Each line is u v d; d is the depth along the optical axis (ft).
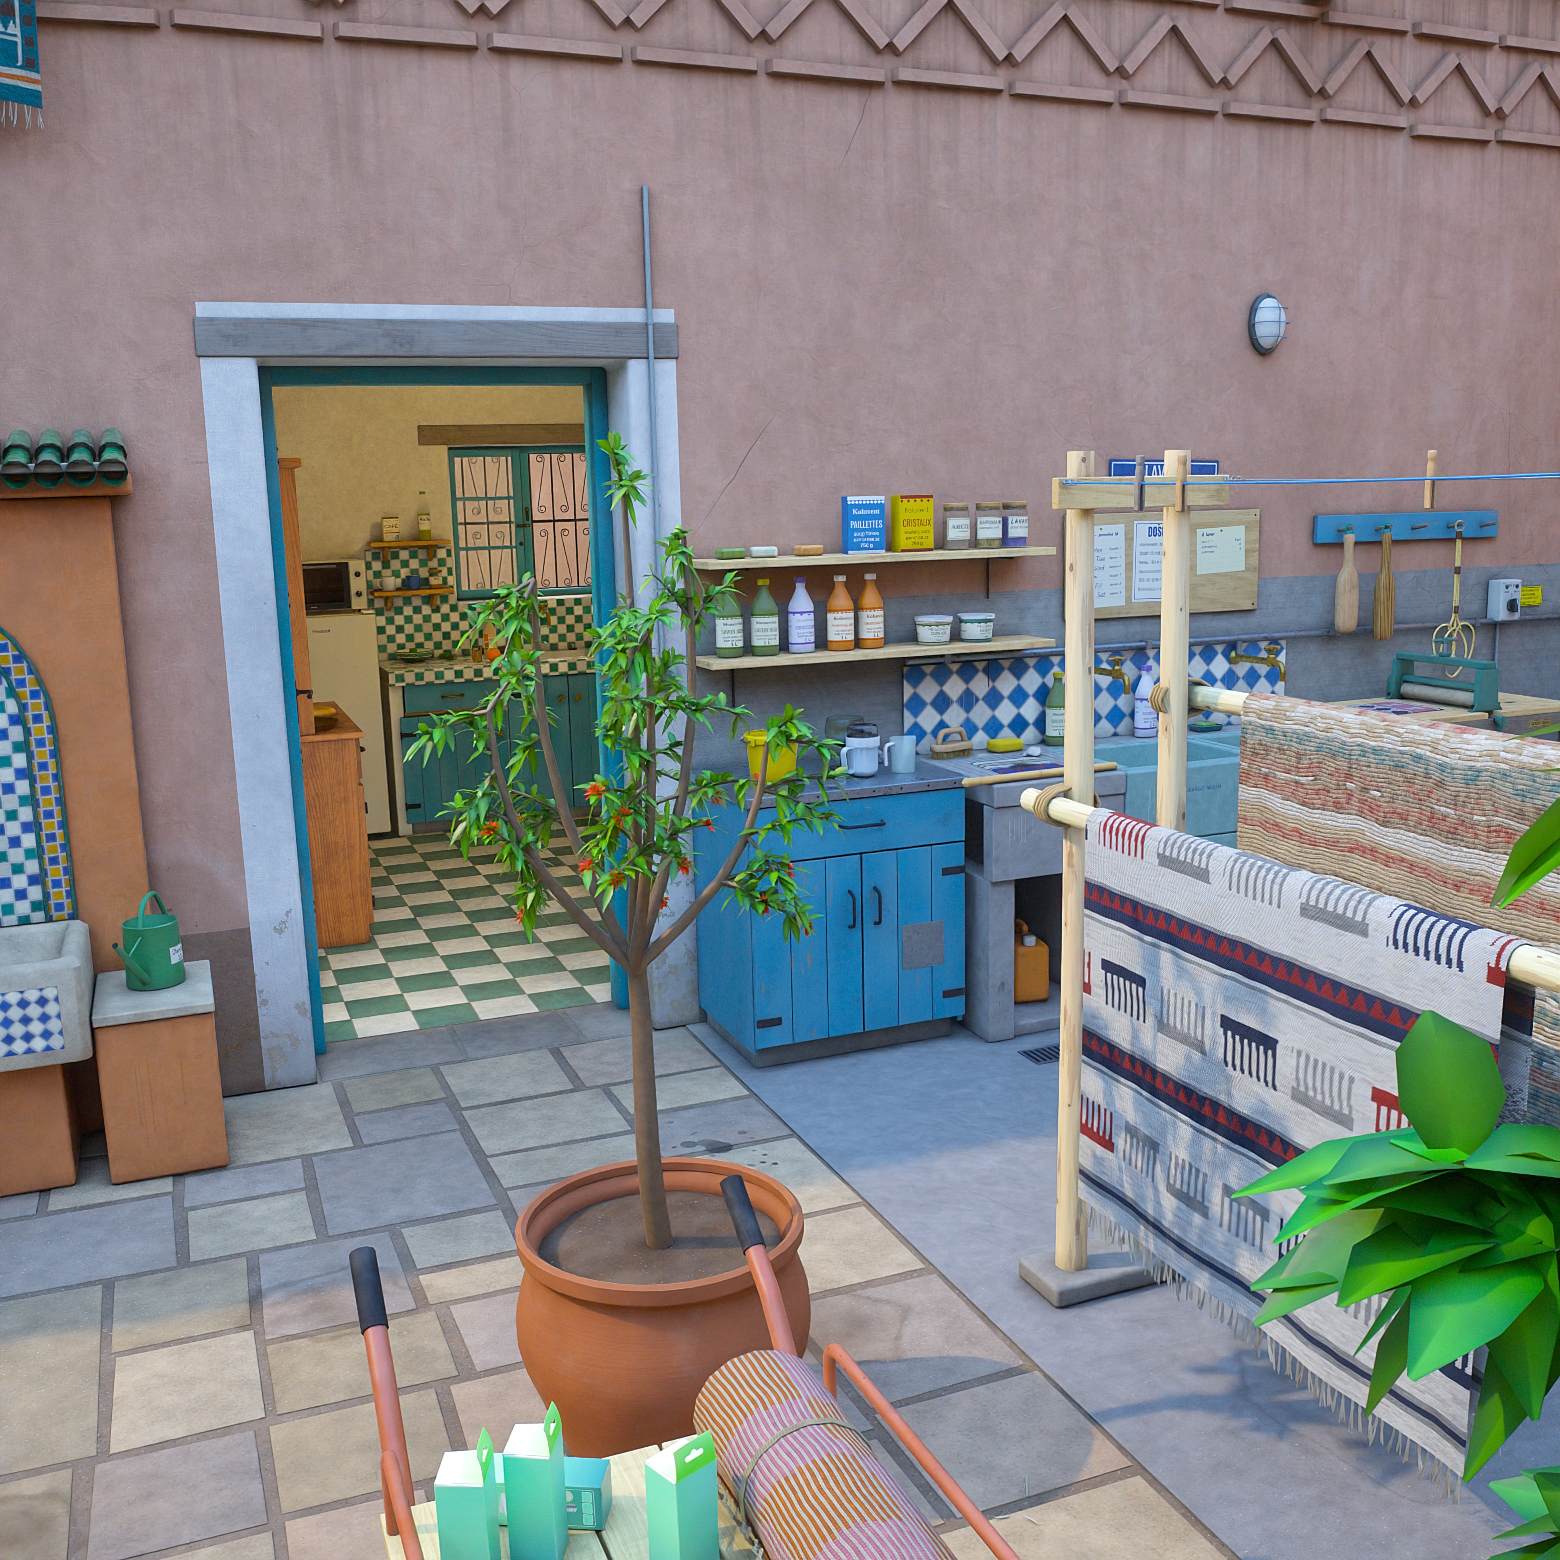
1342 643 18.814
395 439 26.612
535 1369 8.295
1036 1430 9.074
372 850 24.909
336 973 18.378
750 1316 8.137
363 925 19.574
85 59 12.727
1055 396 16.747
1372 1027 7.303
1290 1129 7.937
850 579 16.176
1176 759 10.227
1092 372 16.874
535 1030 16.239
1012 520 16.302
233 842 14.239
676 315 15.009
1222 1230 8.546
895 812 14.883
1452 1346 1.383
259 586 13.957
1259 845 9.668
